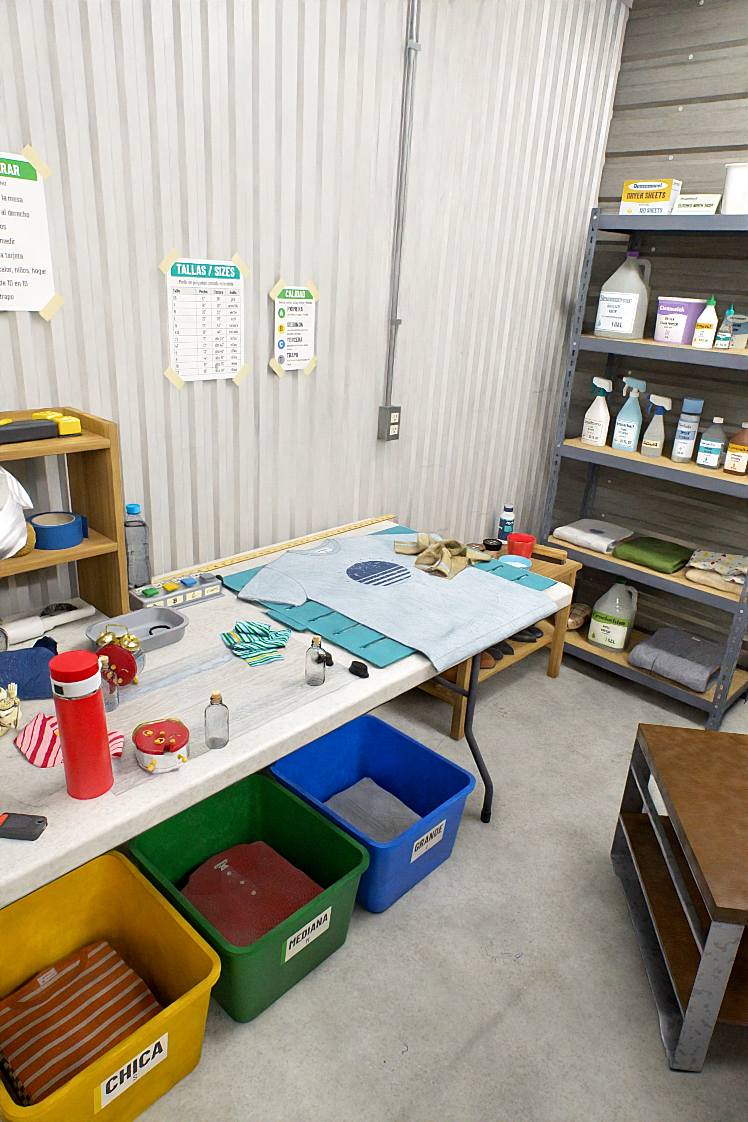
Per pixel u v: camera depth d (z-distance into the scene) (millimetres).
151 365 1758
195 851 1874
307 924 1614
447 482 2771
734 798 1696
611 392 3061
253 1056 1534
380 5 1946
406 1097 1479
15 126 1431
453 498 2846
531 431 3101
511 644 2924
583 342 2729
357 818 2058
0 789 1137
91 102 1508
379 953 1774
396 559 2083
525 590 1937
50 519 1567
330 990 1678
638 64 2759
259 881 1785
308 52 1822
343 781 2250
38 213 1488
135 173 1604
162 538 1938
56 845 1038
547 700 2871
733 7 2510
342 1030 1595
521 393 2951
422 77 2122
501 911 1913
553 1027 1633
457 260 2444
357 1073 1515
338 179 2001
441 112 2205
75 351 1633
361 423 2341
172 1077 1451
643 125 2774
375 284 2204
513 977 1739
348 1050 1557
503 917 1896
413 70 2049
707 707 2725
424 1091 1492
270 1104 1452
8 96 1409
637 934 1839
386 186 2142
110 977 1572
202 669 1493
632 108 2801
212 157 1719
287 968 1624
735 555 2784
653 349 2562
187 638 1612
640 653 2871
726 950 1436
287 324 2010
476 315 2601
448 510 2823
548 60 2496
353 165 2034
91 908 1684
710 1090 1536
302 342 2065
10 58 1395
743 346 2576
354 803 2112
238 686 1442
